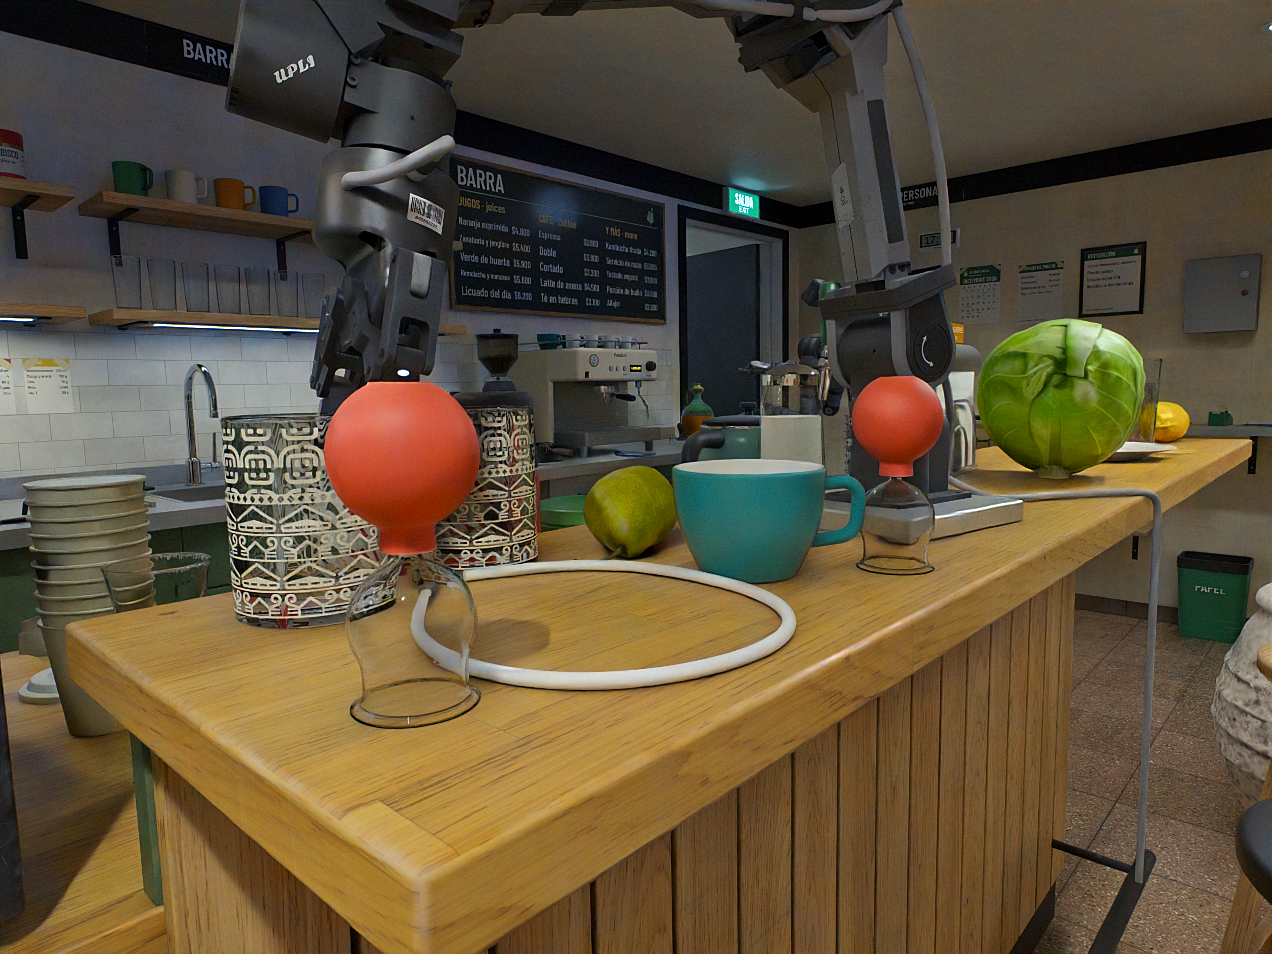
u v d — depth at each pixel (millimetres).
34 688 714
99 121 2265
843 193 627
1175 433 1395
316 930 469
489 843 210
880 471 500
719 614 410
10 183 1942
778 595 445
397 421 267
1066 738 1682
